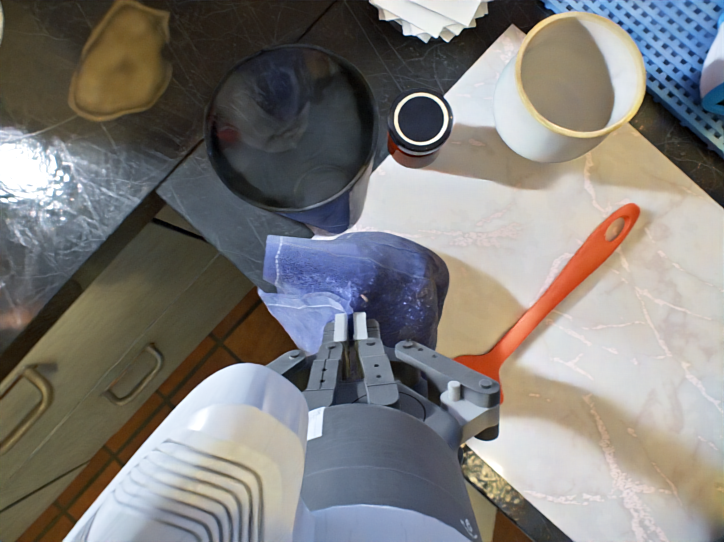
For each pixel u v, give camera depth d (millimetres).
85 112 411
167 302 752
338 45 411
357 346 261
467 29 410
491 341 390
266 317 1317
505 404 387
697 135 401
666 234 393
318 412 162
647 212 395
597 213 395
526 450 384
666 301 390
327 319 325
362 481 131
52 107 412
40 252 404
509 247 395
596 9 400
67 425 798
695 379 385
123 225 410
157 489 97
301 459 100
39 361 542
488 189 398
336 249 334
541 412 386
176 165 408
